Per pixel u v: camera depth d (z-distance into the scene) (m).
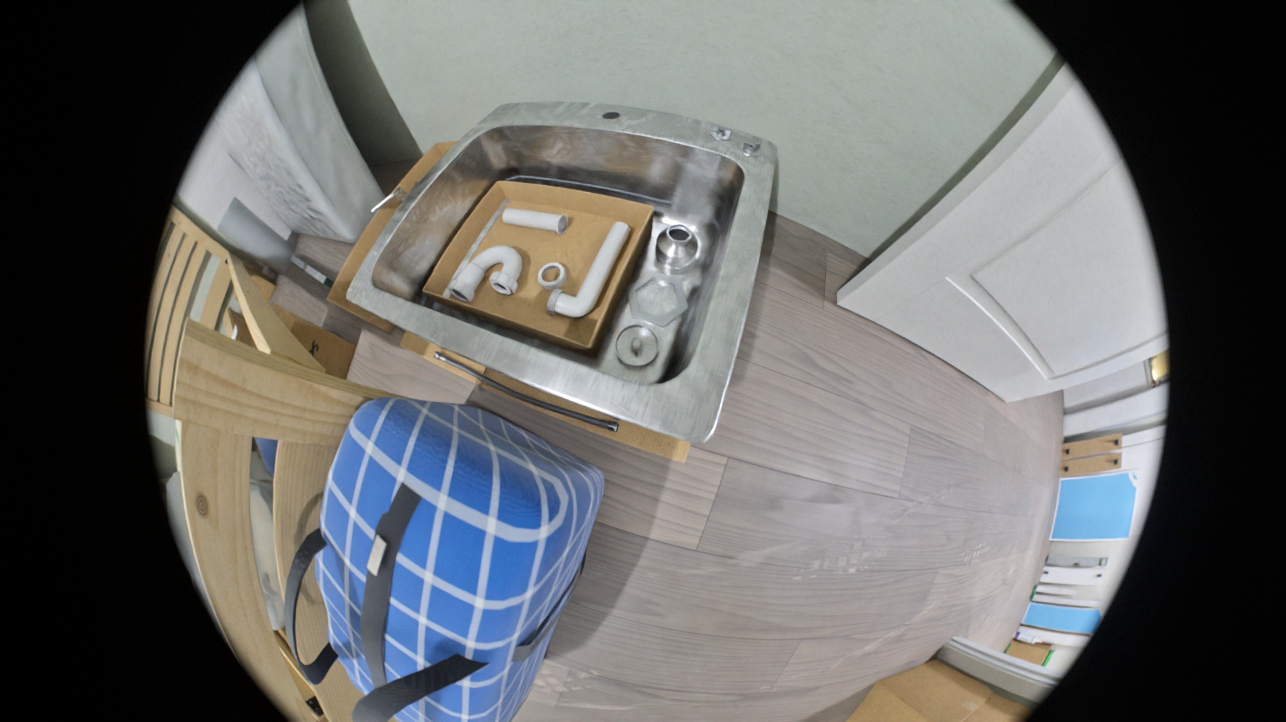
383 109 0.405
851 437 0.507
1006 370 0.428
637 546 0.442
